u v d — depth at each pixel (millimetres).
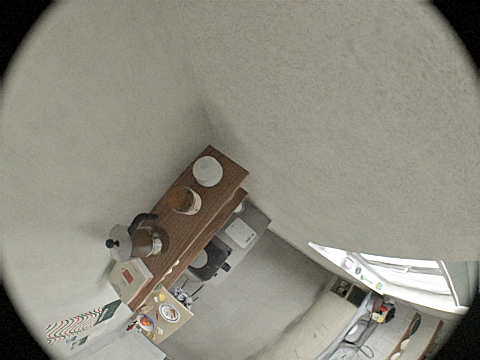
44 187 71
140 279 279
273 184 482
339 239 444
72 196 133
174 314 855
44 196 73
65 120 78
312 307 1362
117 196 248
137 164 262
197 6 87
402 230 152
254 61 147
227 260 977
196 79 250
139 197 321
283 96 172
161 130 269
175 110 267
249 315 1415
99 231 225
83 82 75
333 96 121
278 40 101
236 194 694
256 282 1617
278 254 1752
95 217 203
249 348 1144
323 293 1431
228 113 304
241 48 136
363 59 63
